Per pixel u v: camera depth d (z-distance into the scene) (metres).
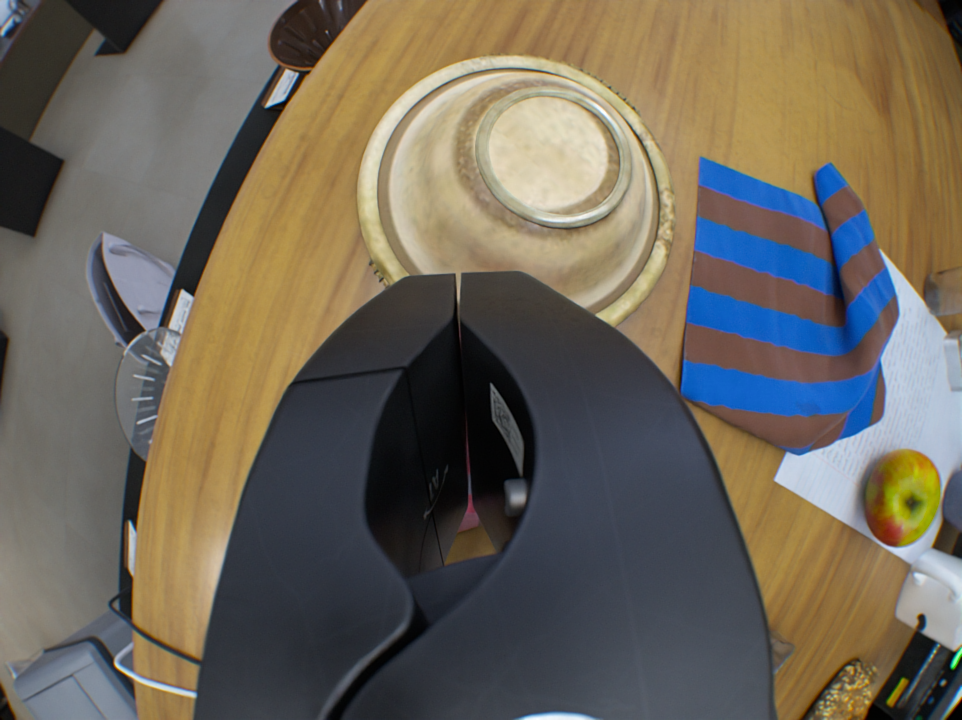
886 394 0.241
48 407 1.167
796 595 0.236
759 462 0.239
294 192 0.241
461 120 0.181
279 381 0.238
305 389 0.065
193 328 0.238
